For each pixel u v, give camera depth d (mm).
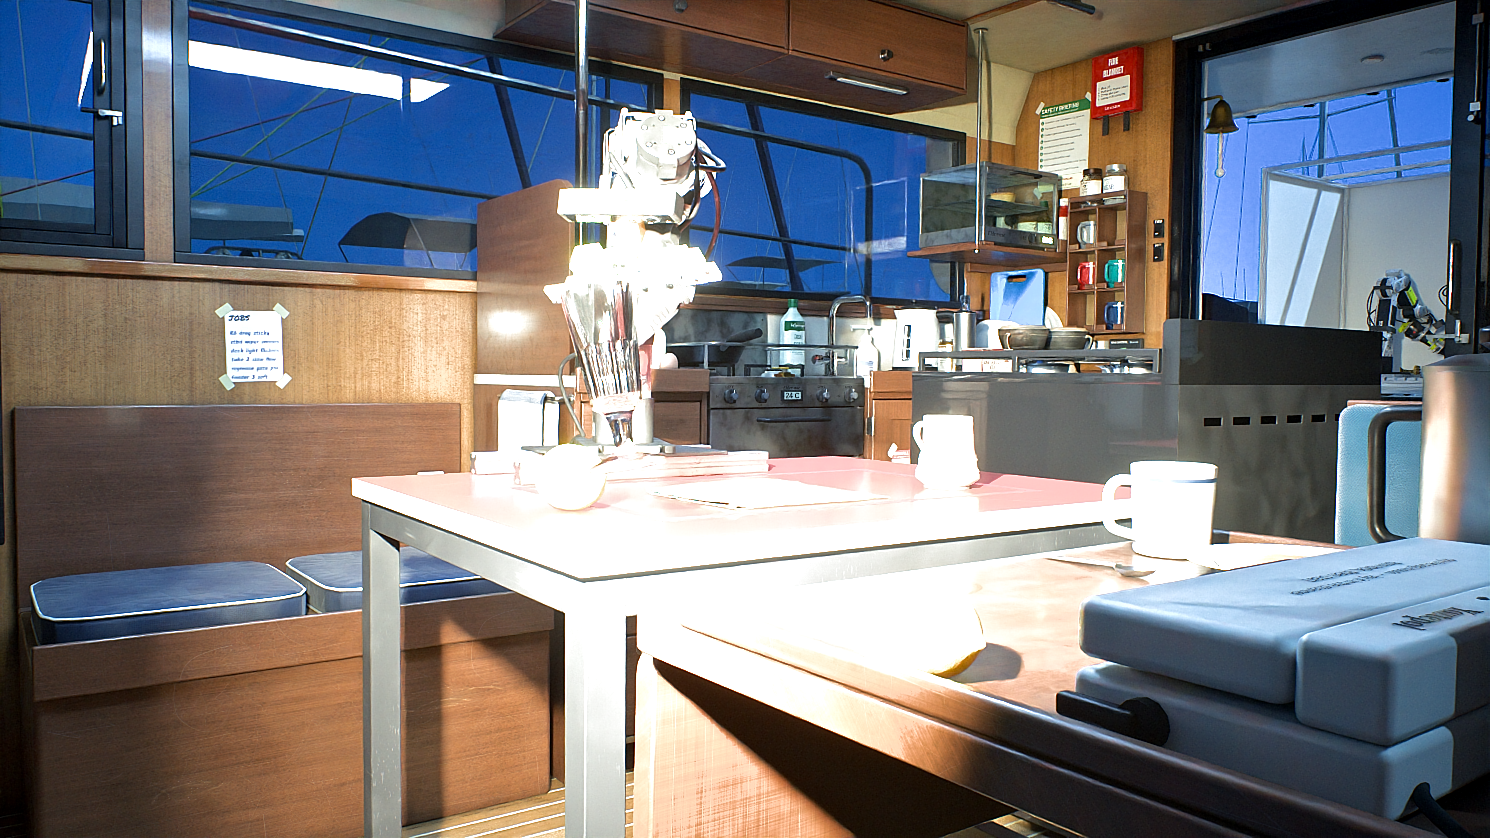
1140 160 3532
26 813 2074
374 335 2638
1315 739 445
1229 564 1012
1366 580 584
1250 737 466
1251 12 3199
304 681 2048
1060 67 3781
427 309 2711
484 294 2727
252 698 1996
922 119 3672
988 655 702
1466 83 2779
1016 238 3510
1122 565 1039
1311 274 5169
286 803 2038
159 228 2359
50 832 1818
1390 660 422
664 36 2754
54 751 1817
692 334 3062
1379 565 629
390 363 2663
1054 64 3759
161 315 2368
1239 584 570
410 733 2171
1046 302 3848
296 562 2368
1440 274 4979
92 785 1851
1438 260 4985
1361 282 5266
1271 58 3727
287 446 2511
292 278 2510
